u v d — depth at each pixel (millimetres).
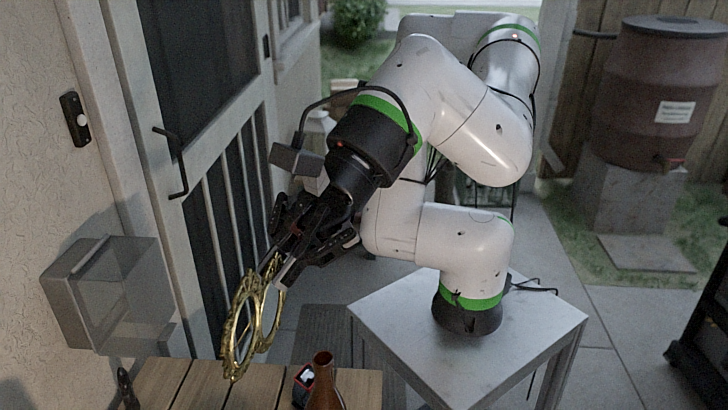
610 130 2410
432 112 571
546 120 2823
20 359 624
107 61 749
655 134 2273
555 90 2729
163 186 938
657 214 2552
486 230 893
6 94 584
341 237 516
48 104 655
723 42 2114
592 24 2626
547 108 2785
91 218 760
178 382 852
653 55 2158
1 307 589
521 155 592
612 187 2495
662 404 1665
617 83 2316
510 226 908
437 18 963
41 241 653
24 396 633
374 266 2334
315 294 2156
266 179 1755
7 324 600
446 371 907
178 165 1000
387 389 1710
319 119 2067
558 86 2716
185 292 1061
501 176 603
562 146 2997
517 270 2311
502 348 957
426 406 1370
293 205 584
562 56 2630
